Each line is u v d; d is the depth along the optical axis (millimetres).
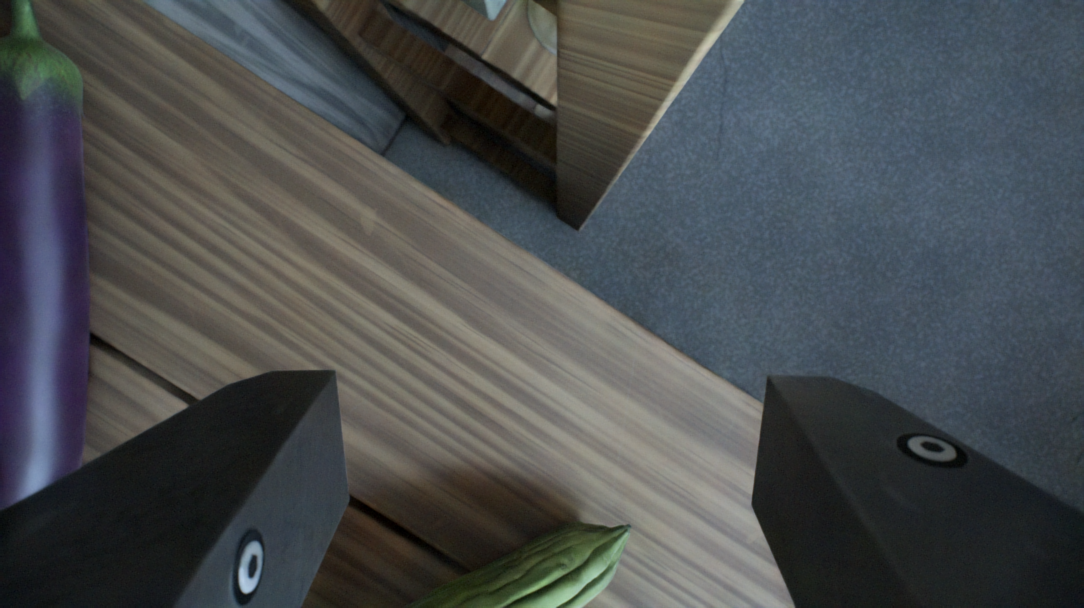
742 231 1135
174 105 287
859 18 1112
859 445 93
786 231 1135
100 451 297
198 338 293
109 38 285
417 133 1130
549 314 291
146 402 295
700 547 297
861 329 1144
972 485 85
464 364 293
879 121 1122
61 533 75
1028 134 1121
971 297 1139
